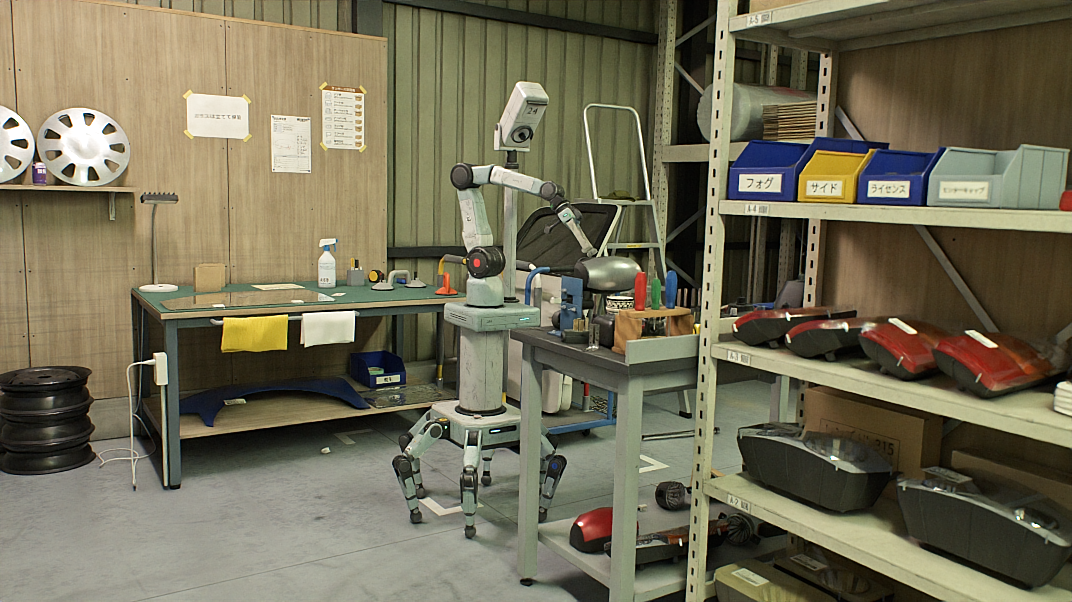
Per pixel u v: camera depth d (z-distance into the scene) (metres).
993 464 1.924
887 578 2.302
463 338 3.202
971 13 1.937
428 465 3.852
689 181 6.041
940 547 1.790
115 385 4.087
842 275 2.378
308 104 4.439
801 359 2.012
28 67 3.729
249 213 4.340
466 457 3.012
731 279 6.603
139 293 3.857
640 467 3.909
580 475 3.776
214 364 4.336
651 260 5.800
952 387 1.755
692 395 5.342
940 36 2.072
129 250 4.047
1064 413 1.549
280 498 3.398
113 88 3.924
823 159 1.980
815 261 2.401
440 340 4.696
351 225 4.654
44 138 3.741
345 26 4.652
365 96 4.607
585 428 4.191
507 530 3.143
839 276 2.387
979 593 1.639
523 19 5.213
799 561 2.321
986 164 1.779
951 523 1.754
